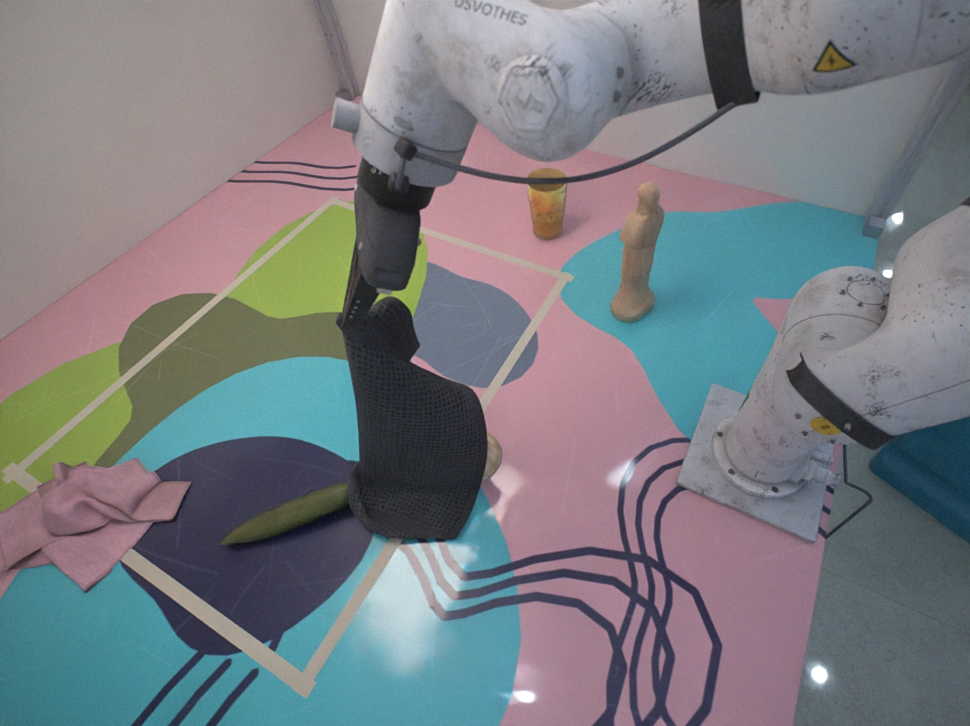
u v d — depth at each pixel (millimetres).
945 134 2774
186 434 773
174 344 882
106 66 904
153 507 698
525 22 268
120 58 918
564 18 272
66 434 781
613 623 596
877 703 1279
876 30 229
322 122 1317
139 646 601
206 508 701
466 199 1097
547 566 637
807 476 653
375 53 318
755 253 961
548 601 613
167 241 1051
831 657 1342
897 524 1540
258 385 822
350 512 689
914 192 2486
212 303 938
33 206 881
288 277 972
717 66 322
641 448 729
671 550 643
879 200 948
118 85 929
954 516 1480
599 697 554
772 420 576
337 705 559
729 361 814
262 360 853
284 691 568
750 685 555
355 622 608
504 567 639
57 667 591
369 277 374
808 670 1326
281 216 1087
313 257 1004
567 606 609
